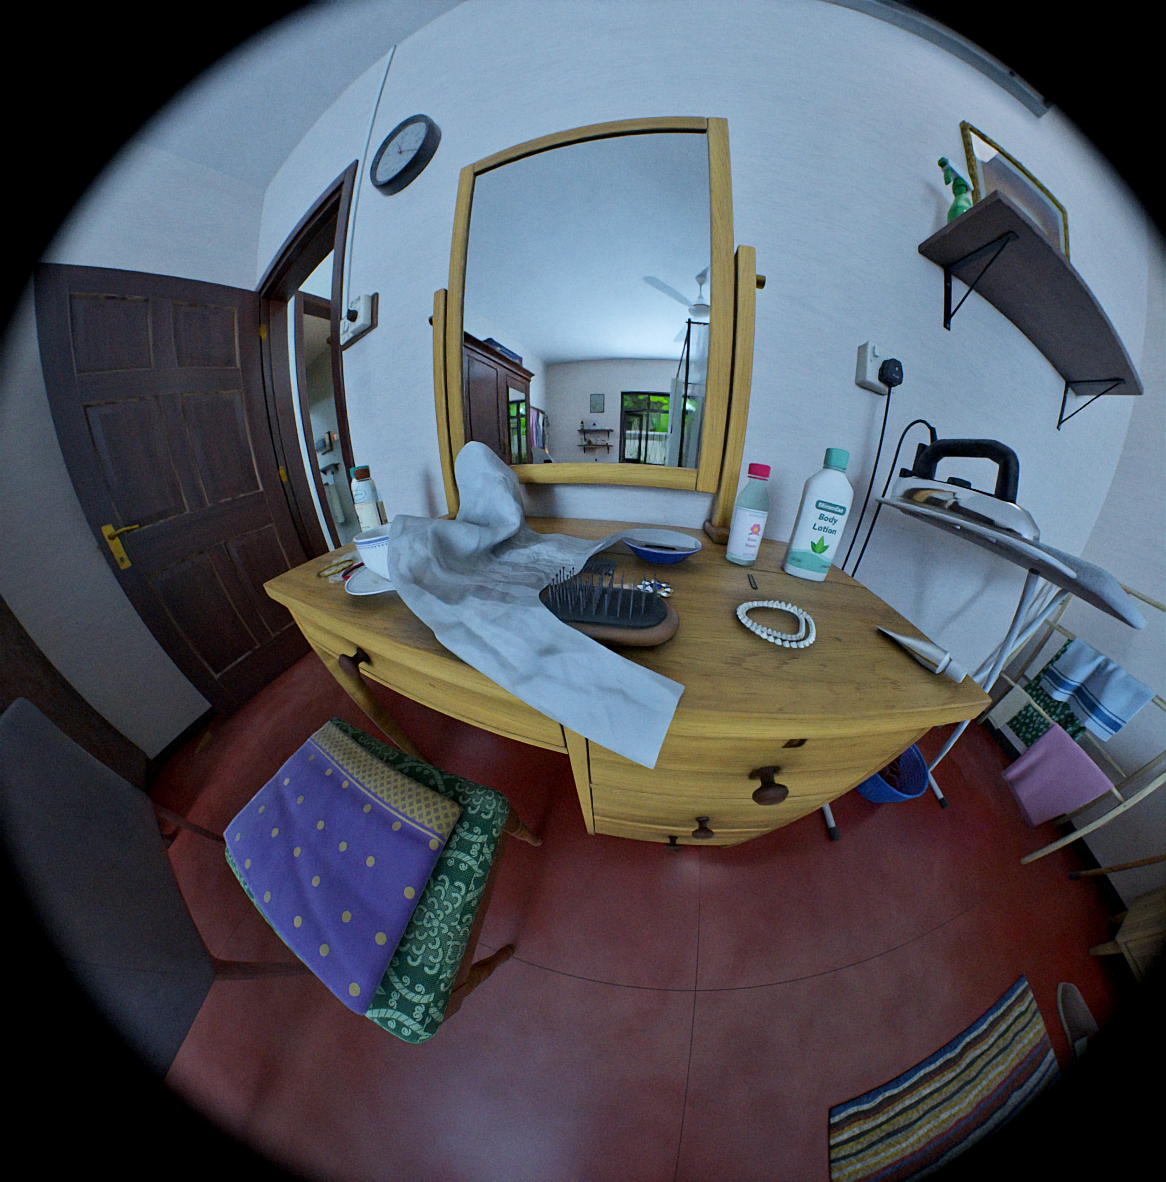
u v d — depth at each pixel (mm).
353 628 160
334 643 248
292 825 115
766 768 174
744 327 236
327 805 161
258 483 525
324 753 220
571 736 193
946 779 374
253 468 480
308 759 200
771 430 379
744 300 212
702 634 175
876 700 107
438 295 246
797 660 147
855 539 432
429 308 317
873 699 108
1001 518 90
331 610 175
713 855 437
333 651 268
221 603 418
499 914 299
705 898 344
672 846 359
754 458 415
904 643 141
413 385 427
